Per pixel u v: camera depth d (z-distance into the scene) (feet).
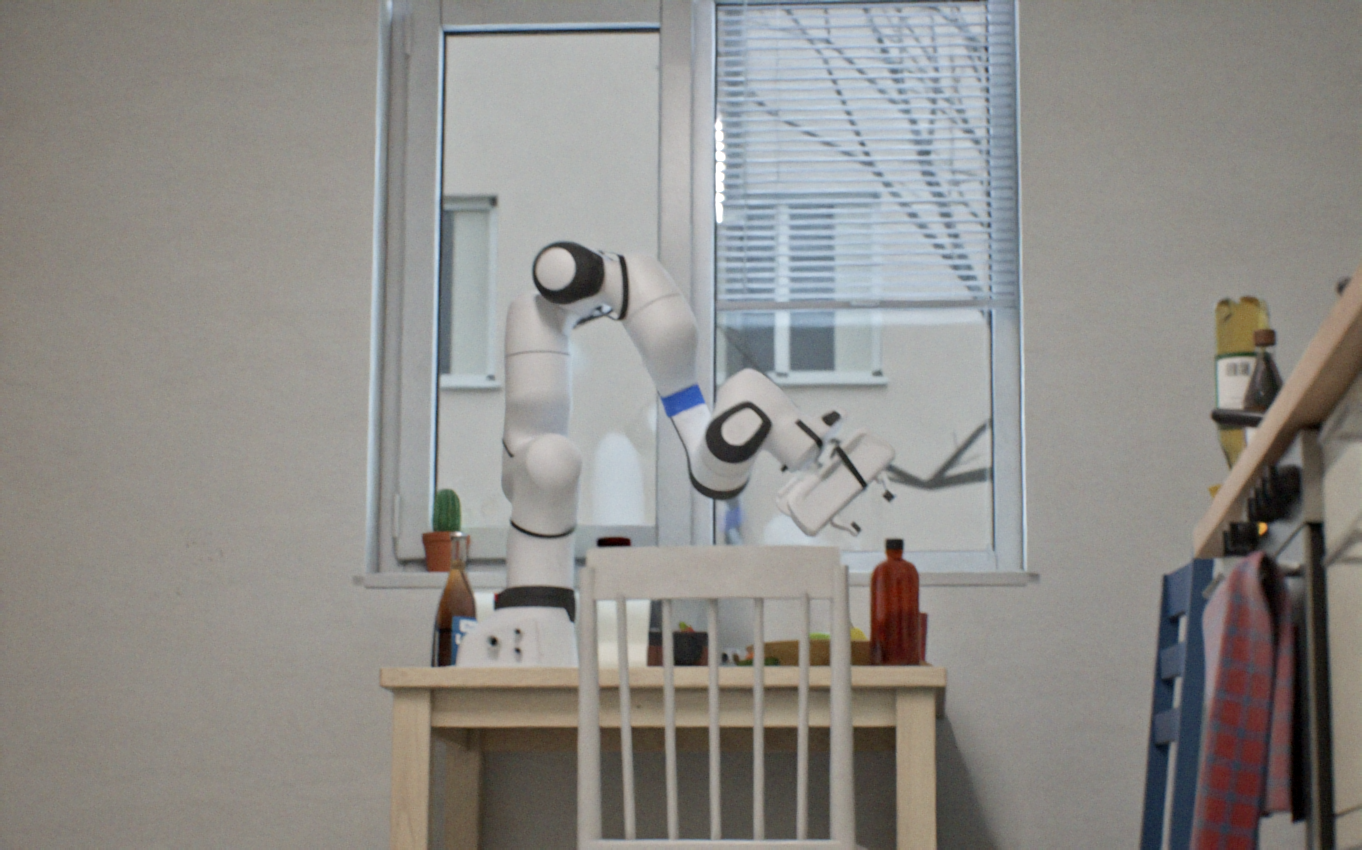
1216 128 18.062
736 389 15.863
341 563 17.984
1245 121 18.056
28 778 17.890
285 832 17.716
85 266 18.442
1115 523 17.676
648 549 14.383
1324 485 10.798
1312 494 10.843
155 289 18.381
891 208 18.460
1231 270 17.898
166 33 18.677
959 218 18.410
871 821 17.469
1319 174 17.963
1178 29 18.191
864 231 18.417
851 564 18.146
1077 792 17.409
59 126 18.619
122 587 18.058
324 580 17.973
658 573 14.351
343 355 18.216
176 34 18.671
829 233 18.401
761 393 15.852
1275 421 11.154
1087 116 18.136
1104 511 17.694
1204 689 17.462
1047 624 17.599
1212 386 17.780
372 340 18.272
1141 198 18.019
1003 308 18.258
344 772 17.754
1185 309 17.876
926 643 16.419
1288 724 10.648
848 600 14.281
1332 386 10.225
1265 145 18.020
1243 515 13.120
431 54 18.859
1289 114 18.043
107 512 18.150
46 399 18.307
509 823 17.626
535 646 15.827
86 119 18.614
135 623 18.012
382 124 18.679
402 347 18.531
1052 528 17.699
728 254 18.446
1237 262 17.904
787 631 17.707
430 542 18.022
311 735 17.809
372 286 18.287
